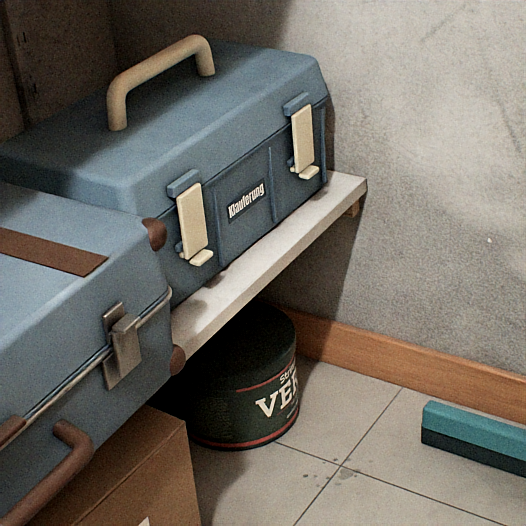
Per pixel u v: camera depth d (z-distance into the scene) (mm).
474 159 1216
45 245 900
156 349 960
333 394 1437
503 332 1315
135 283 910
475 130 1197
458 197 1253
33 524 1001
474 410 1387
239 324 1382
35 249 896
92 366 876
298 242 1197
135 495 1068
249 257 1175
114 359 900
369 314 1421
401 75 1214
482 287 1299
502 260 1264
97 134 1080
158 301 942
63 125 1105
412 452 1331
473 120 1192
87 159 1034
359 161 1305
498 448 1272
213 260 1132
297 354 1517
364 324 1435
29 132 1098
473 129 1198
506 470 1286
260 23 1284
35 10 1295
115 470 1053
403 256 1341
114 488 1036
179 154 1039
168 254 1059
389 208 1316
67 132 1090
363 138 1285
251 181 1149
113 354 897
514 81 1142
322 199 1270
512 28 1114
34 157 1048
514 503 1246
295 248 1194
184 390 1336
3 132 1296
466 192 1244
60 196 978
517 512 1234
